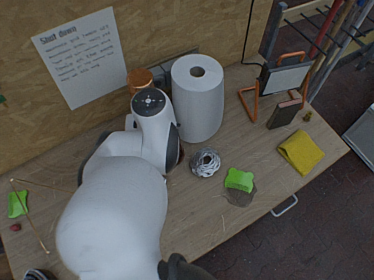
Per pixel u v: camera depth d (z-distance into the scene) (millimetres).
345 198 1739
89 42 659
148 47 791
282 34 2561
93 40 661
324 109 2111
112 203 232
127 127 668
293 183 863
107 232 215
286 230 1634
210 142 932
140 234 231
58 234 224
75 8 562
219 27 886
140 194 265
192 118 795
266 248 1579
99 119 933
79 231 214
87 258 212
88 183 267
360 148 1865
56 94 732
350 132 1885
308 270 1509
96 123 941
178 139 556
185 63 732
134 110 517
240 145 928
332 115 2084
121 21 662
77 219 218
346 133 1926
